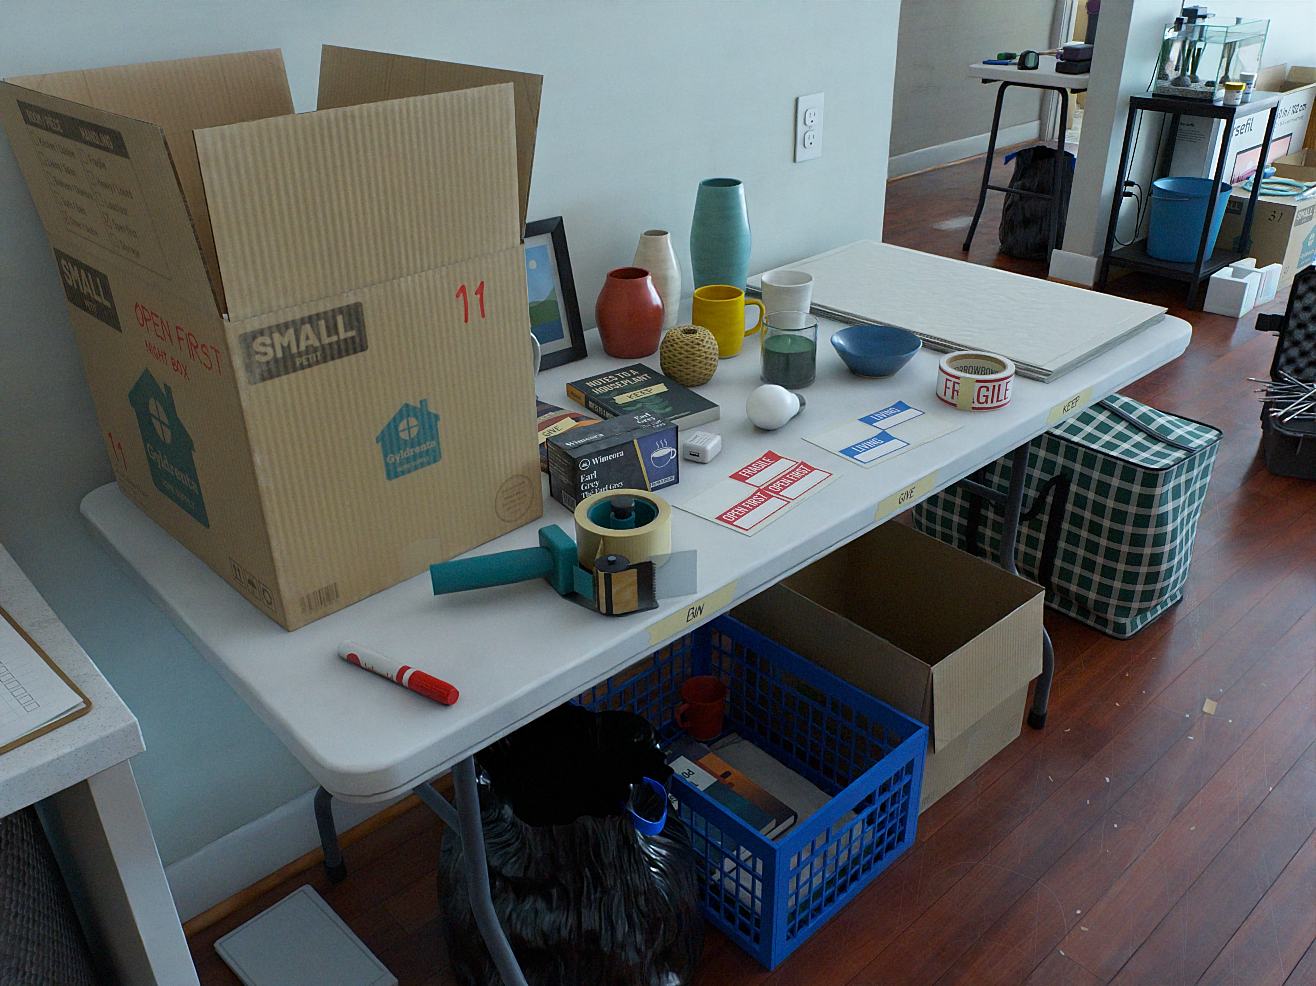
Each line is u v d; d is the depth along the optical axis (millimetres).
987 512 2395
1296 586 2423
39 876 1198
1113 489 2149
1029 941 1624
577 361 1678
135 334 1089
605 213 1765
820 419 1477
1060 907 1677
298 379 987
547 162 1657
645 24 1692
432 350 1077
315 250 954
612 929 1400
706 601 1124
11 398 1268
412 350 1060
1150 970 1577
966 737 1862
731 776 1828
